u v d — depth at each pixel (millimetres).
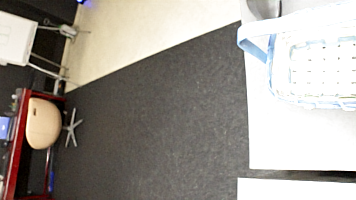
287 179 384
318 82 381
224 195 1347
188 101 1728
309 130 378
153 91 2043
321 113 369
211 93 1595
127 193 1994
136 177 1953
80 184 2671
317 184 333
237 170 1330
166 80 1954
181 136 1699
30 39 2864
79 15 4117
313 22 201
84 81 3216
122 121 2286
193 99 1698
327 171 517
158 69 2064
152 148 1890
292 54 410
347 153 329
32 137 2404
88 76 3150
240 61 1485
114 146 2295
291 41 383
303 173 488
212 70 1633
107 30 3059
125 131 2212
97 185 2382
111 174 2232
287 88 388
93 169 2509
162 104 1922
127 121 2224
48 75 3739
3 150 3026
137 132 2076
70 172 2945
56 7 3755
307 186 343
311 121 379
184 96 1768
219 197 1367
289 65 399
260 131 443
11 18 2746
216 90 1571
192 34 1858
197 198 1476
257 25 239
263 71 466
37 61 3610
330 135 352
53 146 3623
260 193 394
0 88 3111
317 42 370
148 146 1930
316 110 376
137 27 2500
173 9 2116
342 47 355
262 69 468
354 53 346
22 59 2755
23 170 3191
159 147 1835
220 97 1536
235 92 1463
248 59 497
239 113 1410
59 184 3152
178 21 2022
